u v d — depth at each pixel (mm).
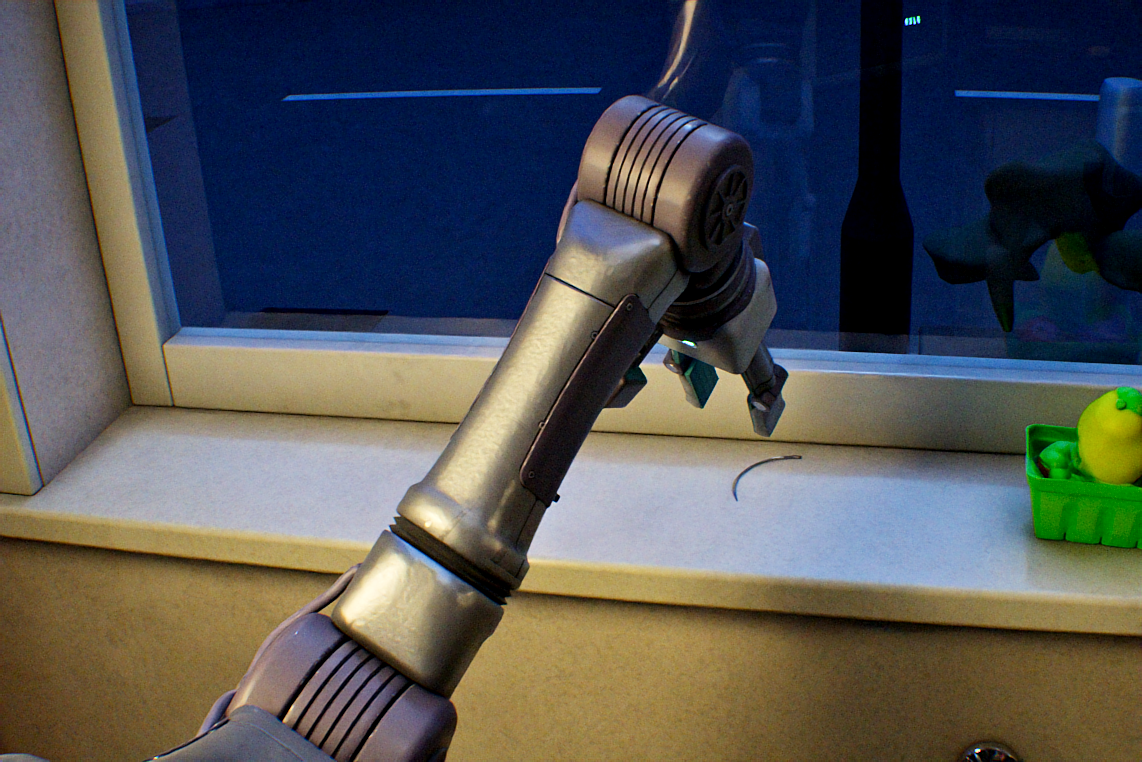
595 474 944
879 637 854
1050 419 905
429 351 1014
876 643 857
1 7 893
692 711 919
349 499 936
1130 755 847
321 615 575
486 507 578
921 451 941
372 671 553
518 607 916
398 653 560
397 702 543
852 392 935
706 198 603
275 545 901
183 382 1079
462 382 1011
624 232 606
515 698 954
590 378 599
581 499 914
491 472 581
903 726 881
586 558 848
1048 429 855
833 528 857
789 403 951
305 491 951
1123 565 790
